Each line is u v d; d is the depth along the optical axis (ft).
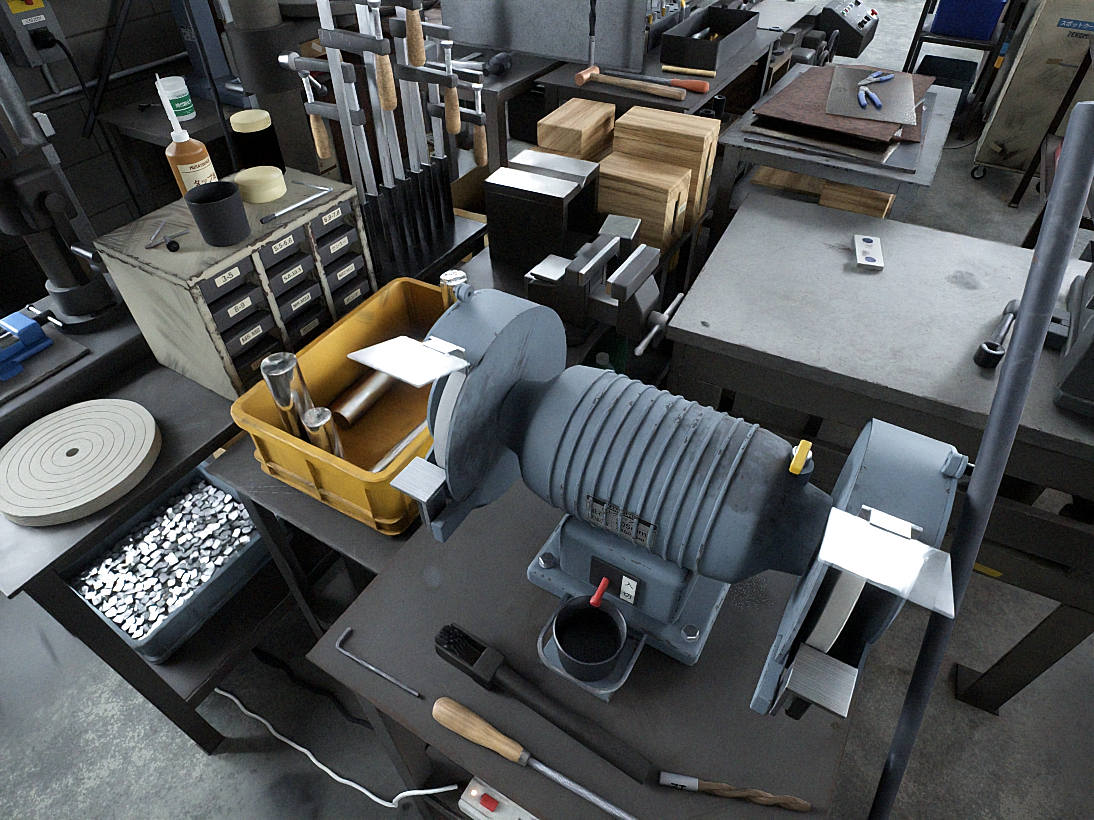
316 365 3.560
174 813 4.329
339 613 4.618
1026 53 9.954
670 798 2.068
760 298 4.020
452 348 2.016
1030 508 3.559
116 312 4.076
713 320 3.855
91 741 4.671
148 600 4.633
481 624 2.522
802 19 10.393
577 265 3.908
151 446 3.412
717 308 3.945
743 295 4.045
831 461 3.952
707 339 3.758
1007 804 4.304
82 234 4.703
